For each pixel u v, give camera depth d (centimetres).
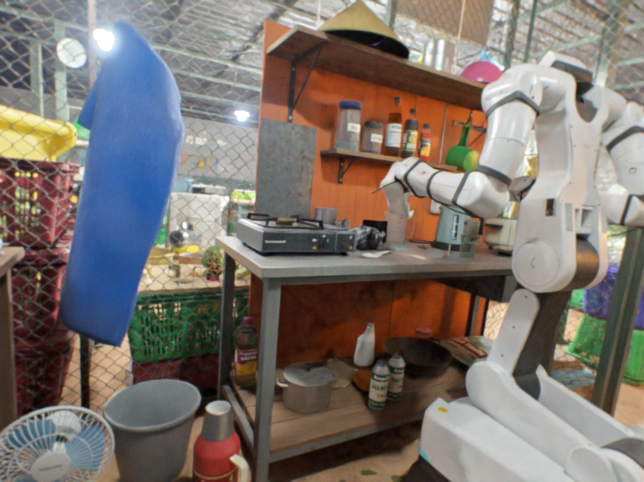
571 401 107.9
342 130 158.0
